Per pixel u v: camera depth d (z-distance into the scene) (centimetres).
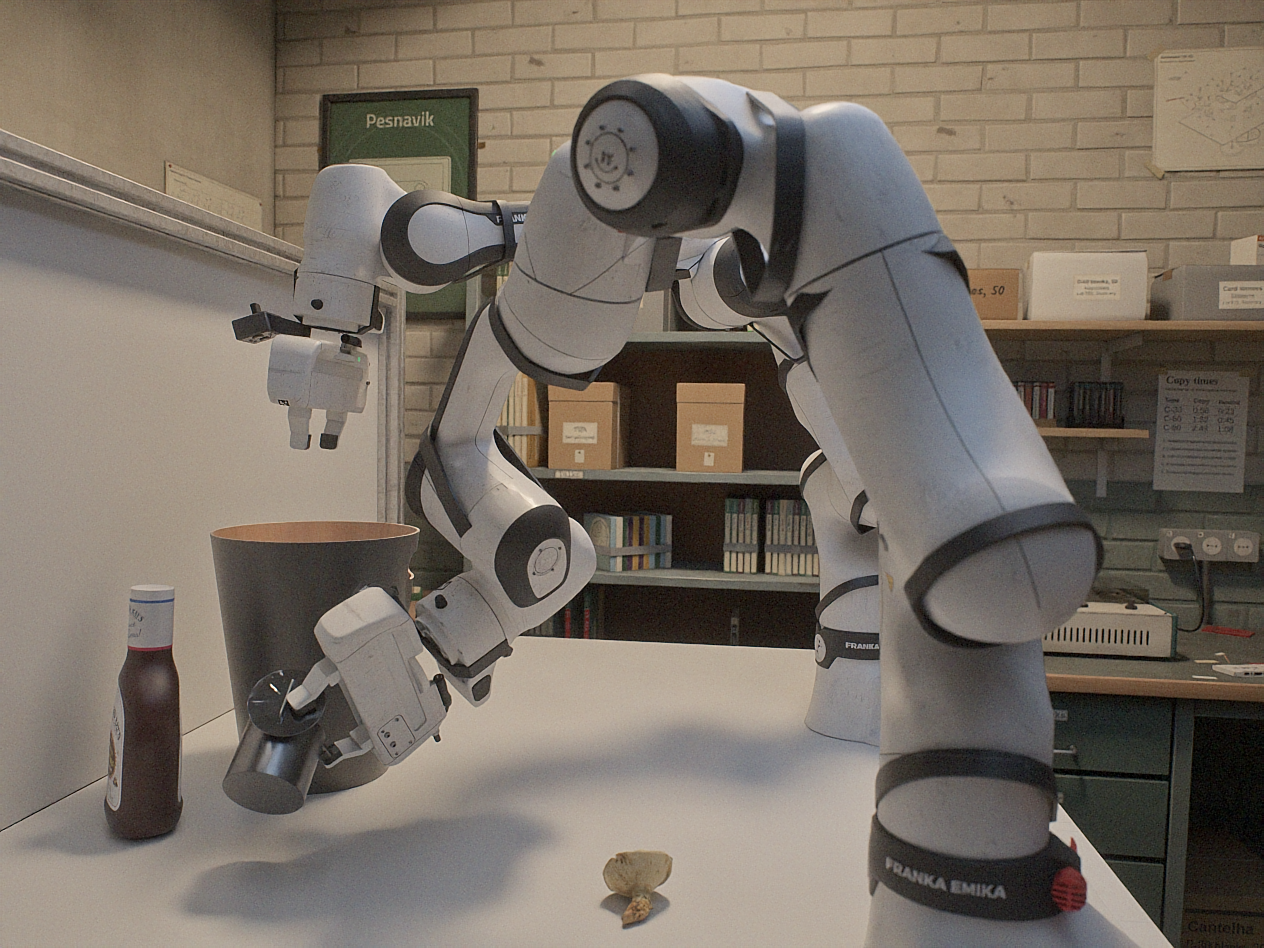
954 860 59.0
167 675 93.2
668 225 62.9
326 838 92.8
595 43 256.4
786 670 162.0
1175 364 236.3
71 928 74.9
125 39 210.3
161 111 223.3
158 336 115.6
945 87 242.2
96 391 104.9
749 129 62.0
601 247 72.6
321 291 104.3
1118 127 235.8
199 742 119.8
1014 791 58.8
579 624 249.9
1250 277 210.5
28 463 95.2
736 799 104.7
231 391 132.1
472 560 89.6
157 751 90.3
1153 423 237.9
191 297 122.1
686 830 96.4
